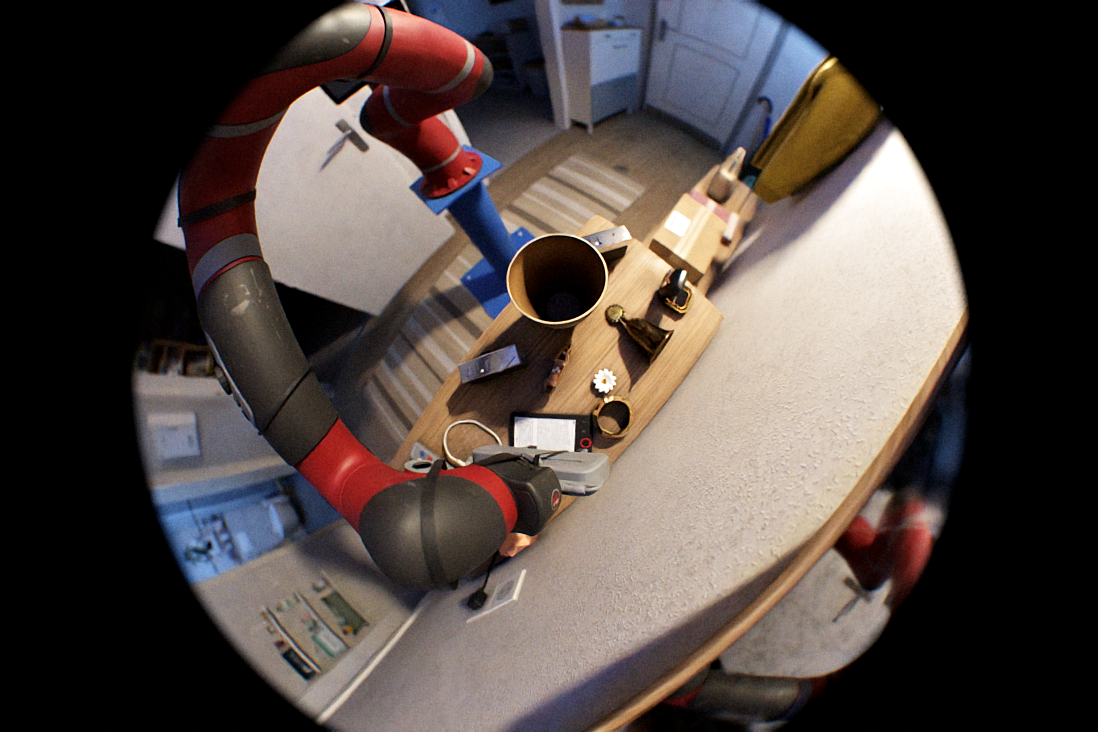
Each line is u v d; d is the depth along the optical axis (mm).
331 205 605
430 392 1360
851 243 104
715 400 298
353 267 986
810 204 237
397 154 744
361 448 200
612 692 56
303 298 1666
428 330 1385
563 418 460
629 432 452
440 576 104
